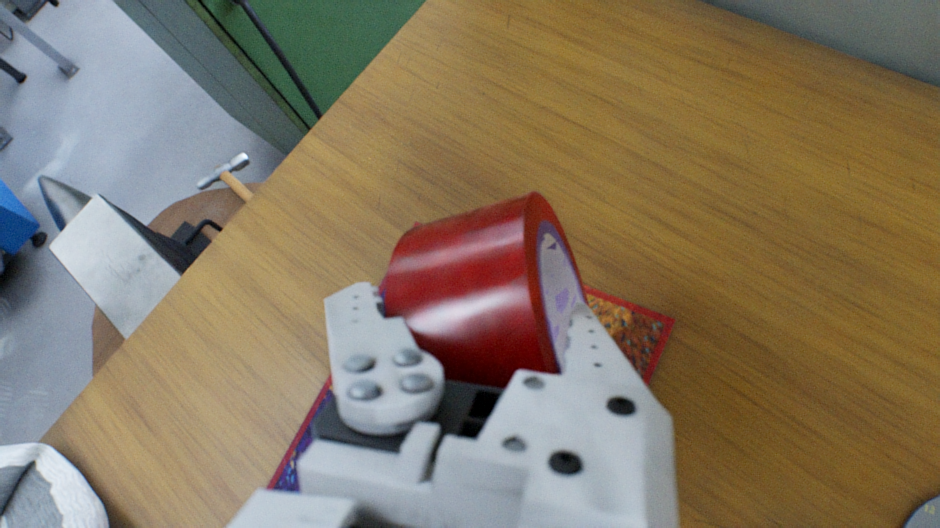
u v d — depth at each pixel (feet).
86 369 5.014
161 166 5.705
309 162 1.273
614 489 0.316
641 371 0.924
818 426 0.837
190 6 2.553
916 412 0.811
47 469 1.109
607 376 0.461
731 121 1.050
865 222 0.925
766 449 0.843
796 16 1.078
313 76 3.225
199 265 1.246
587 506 0.305
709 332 0.925
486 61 1.249
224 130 5.660
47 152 6.262
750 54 1.091
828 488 0.805
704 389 0.896
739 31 1.116
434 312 0.570
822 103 1.018
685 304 0.951
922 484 0.778
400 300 0.590
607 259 1.014
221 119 5.729
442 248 0.608
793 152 0.999
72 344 5.160
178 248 2.413
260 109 3.702
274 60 2.993
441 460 0.341
